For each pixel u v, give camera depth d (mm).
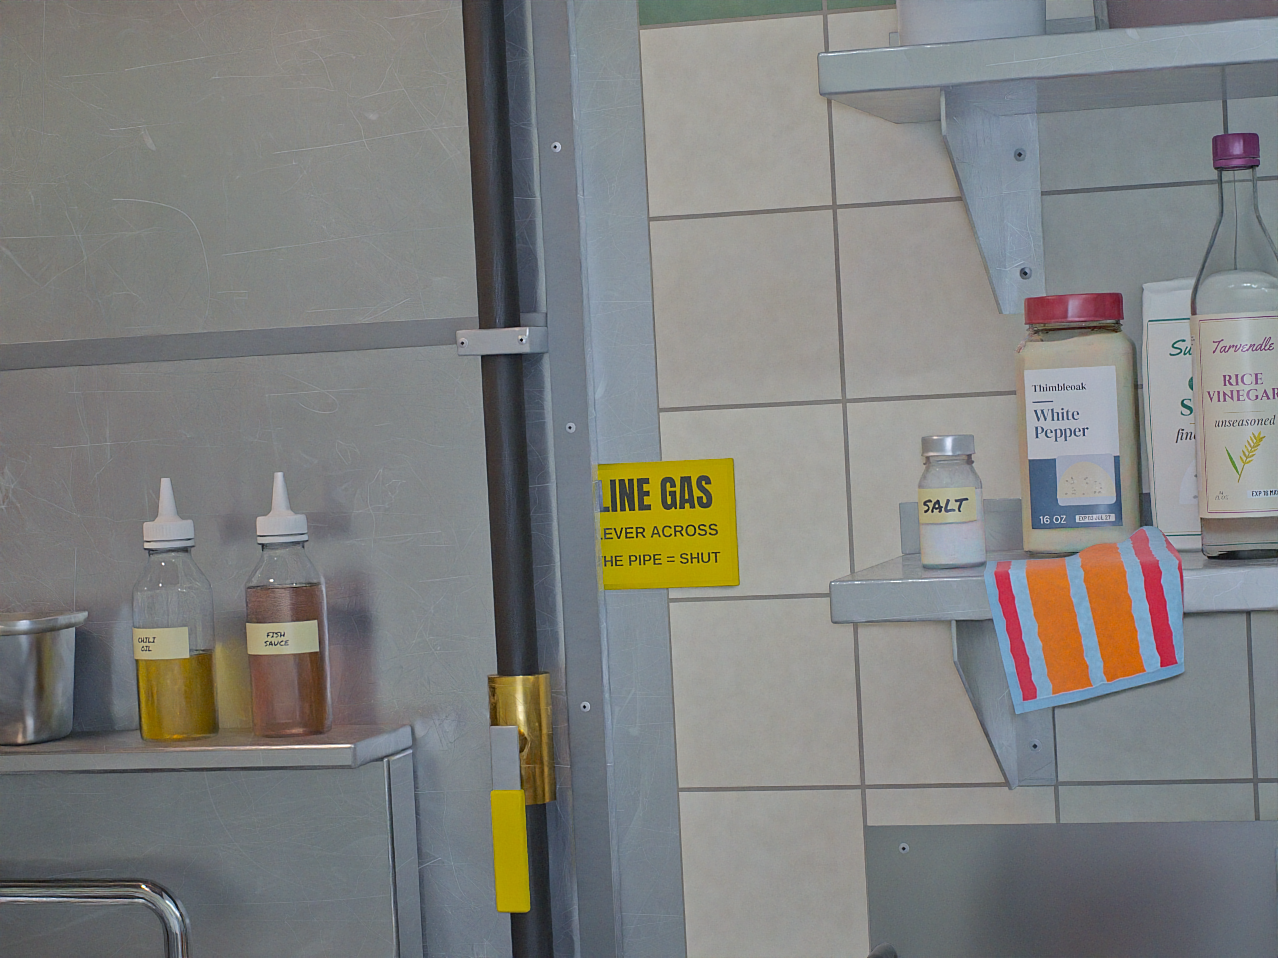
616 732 2460
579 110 2444
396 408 2476
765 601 2424
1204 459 2131
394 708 2487
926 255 2379
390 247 2471
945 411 2380
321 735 2425
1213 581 2053
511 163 2410
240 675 2521
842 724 2412
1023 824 2377
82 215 2540
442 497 2469
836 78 2105
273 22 2489
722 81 2415
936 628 2389
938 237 2376
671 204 2430
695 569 2433
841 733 2412
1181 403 2225
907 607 2108
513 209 2411
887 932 2408
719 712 2437
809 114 2398
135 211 2528
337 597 2496
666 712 2449
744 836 2436
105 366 2540
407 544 2478
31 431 2560
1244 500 2111
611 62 2438
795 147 2402
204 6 2504
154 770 2401
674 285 2432
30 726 2461
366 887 2434
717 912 2445
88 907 2497
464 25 2404
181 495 2528
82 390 2547
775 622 2422
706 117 2420
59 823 2501
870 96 2131
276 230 2496
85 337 2544
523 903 2383
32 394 2559
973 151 2229
